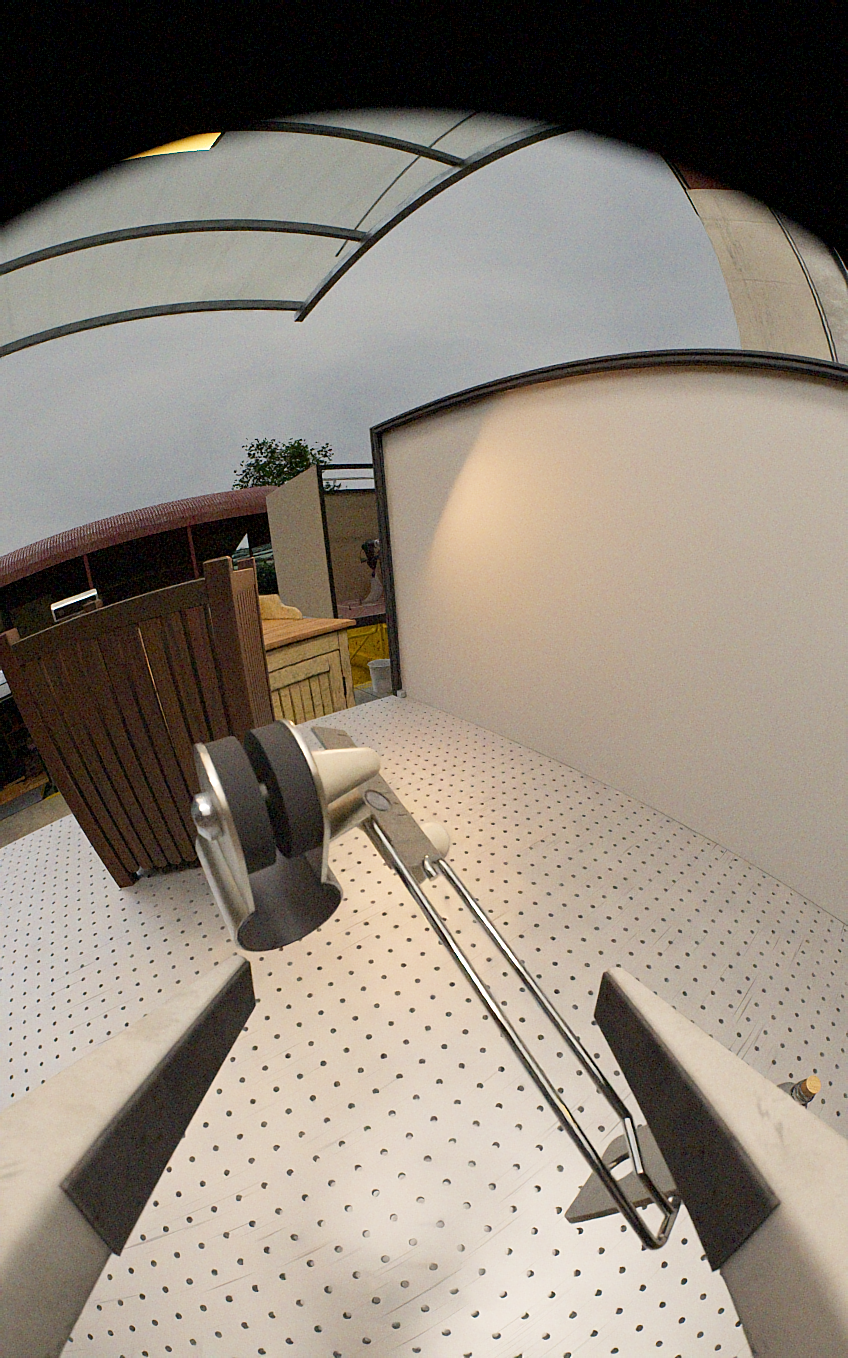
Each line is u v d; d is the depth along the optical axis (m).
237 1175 0.283
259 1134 0.315
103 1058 0.053
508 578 0.692
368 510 3.024
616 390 0.347
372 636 4.476
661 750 0.597
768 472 0.271
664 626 0.505
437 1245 0.237
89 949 0.490
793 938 0.409
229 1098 0.342
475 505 0.661
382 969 0.455
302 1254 0.232
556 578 0.614
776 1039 0.318
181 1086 0.060
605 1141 0.286
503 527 0.642
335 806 0.090
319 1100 0.342
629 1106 0.306
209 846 0.088
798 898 0.458
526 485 0.559
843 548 0.247
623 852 0.573
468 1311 0.191
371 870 0.584
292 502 2.253
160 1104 0.053
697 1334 0.131
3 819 2.776
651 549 0.461
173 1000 0.073
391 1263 0.227
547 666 0.716
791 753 0.419
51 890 0.592
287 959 0.473
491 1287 0.205
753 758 0.471
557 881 0.540
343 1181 0.283
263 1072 0.364
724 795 0.530
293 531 2.408
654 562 0.468
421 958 0.463
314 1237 0.244
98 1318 0.151
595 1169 0.054
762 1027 0.333
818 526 0.259
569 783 0.727
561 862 0.568
